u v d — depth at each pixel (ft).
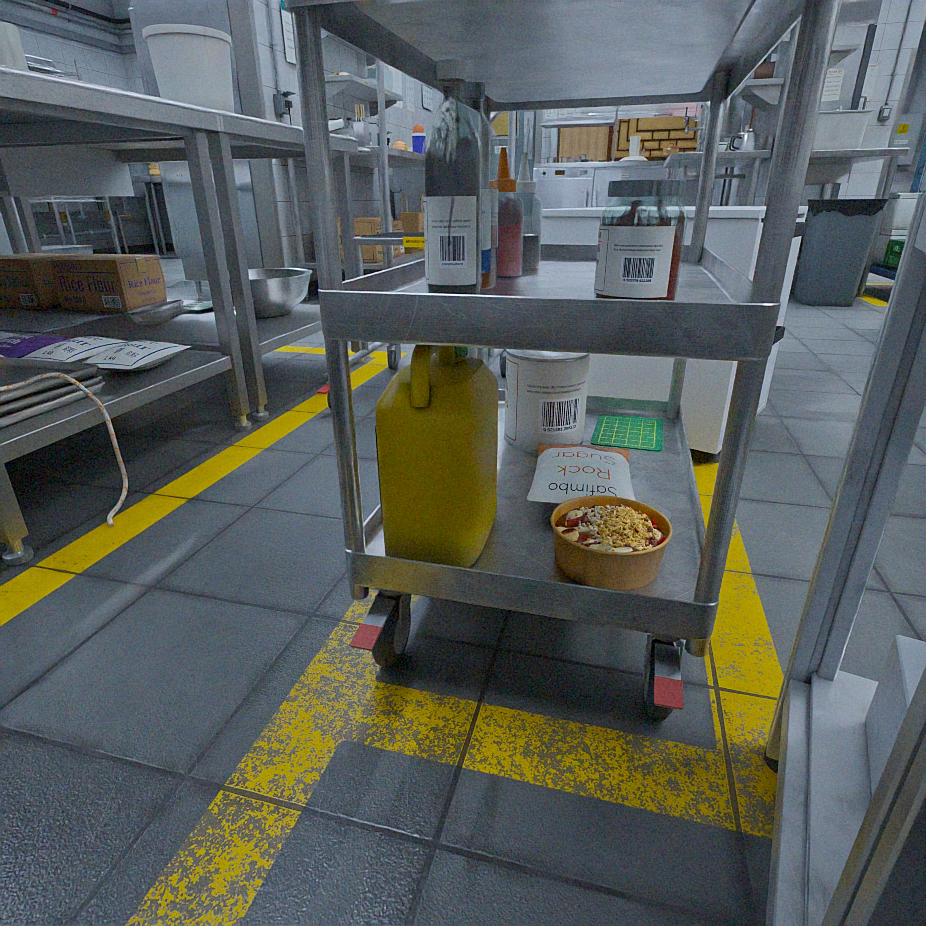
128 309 7.395
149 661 2.801
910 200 12.502
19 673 2.738
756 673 2.695
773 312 1.688
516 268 3.095
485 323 1.909
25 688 2.653
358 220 12.071
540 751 2.325
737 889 1.855
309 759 2.301
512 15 1.894
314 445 5.259
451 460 2.262
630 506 2.641
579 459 3.091
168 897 1.849
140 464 4.913
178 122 4.293
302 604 3.187
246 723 2.463
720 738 2.373
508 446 3.721
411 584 2.417
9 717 2.503
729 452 1.884
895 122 18.300
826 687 1.962
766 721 2.448
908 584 3.300
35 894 1.861
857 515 1.784
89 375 4.201
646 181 1.894
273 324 6.616
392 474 2.349
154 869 1.927
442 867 1.924
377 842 2.001
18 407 3.706
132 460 4.991
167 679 2.695
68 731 2.434
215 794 2.169
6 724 2.470
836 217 10.979
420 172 16.285
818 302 11.650
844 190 19.316
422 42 2.207
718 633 2.944
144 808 2.122
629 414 4.250
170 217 12.437
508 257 3.048
